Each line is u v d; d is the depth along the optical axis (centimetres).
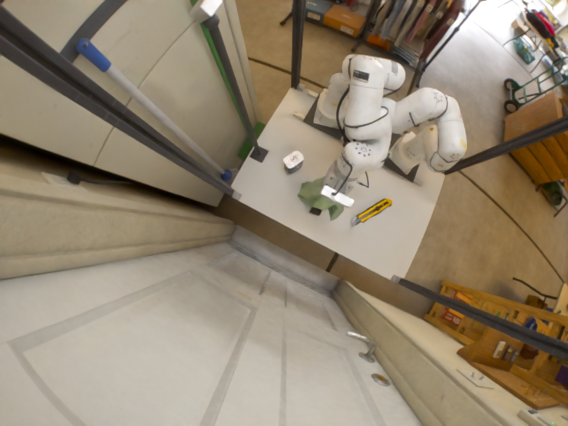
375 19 175.1
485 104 172.0
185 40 49.6
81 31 20.5
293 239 164.0
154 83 50.2
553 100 89.4
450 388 34.6
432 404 35.9
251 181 95.0
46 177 28.9
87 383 14.6
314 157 95.7
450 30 177.1
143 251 55.8
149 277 48.9
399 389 48.6
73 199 29.0
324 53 171.6
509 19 186.8
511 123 154.0
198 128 86.3
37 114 22.2
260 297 80.7
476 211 166.2
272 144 95.8
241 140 139.1
